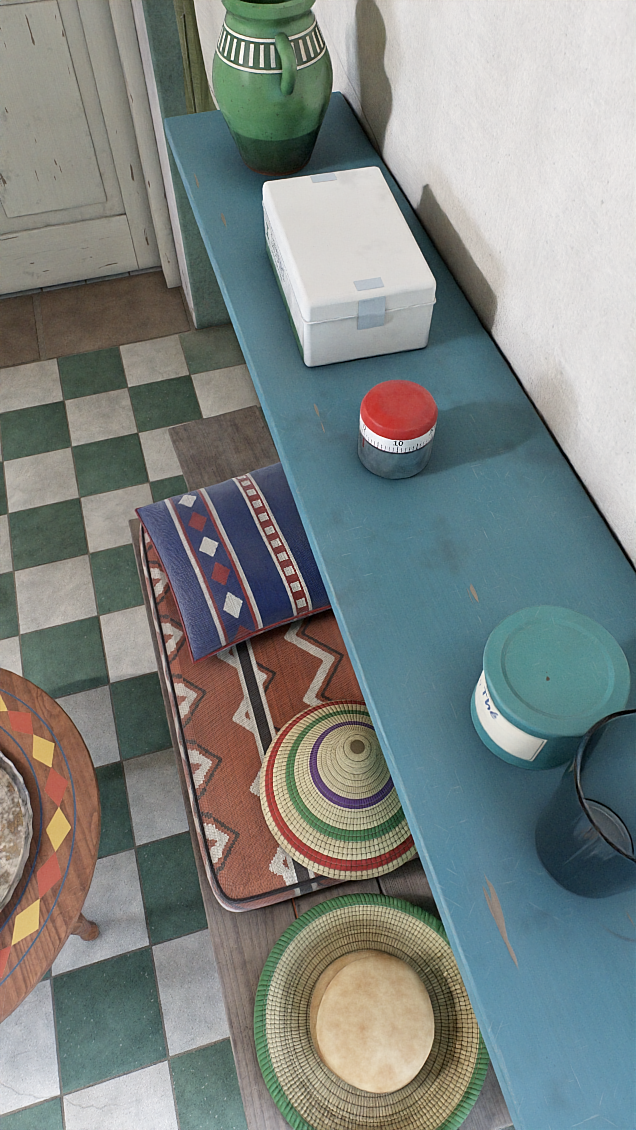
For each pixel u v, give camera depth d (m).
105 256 2.631
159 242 2.521
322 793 1.144
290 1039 1.118
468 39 0.650
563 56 0.530
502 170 0.646
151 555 1.518
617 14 0.469
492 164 0.660
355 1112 1.074
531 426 0.671
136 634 1.938
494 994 0.436
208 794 1.258
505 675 0.461
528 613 0.483
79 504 2.163
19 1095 1.422
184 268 2.390
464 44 0.658
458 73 0.680
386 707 0.530
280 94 0.783
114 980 1.521
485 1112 1.080
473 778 0.503
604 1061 0.419
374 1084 1.038
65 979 1.523
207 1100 1.415
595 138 0.517
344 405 0.686
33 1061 1.450
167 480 2.208
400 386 0.611
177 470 2.228
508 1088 0.413
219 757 1.291
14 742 1.297
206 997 1.504
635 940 0.451
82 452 2.267
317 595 1.374
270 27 0.750
